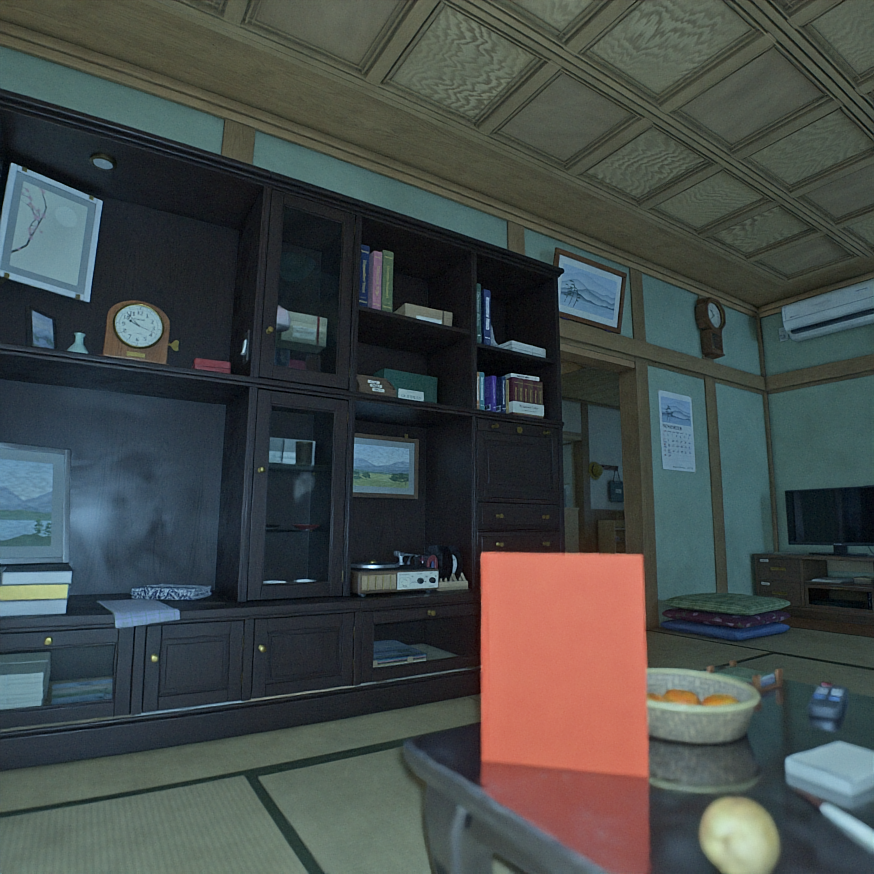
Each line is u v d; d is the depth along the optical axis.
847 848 0.575
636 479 3.952
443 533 2.769
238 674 1.851
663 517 4.020
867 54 2.299
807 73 2.394
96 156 2.012
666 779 0.764
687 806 0.685
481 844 0.787
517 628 0.852
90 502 2.137
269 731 1.858
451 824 0.822
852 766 0.744
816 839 0.596
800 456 4.707
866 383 4.318
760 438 4.891
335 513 2.233
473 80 2.551
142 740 1.653
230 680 1.835
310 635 2.001
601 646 0.817
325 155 2.908
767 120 2.745
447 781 0.792
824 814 0.651
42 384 2.097
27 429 2.053
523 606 0.854
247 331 2.195
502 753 0.830
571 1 2.129
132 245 2.329
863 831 0.594
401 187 3.143
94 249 2.233
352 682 2.064
